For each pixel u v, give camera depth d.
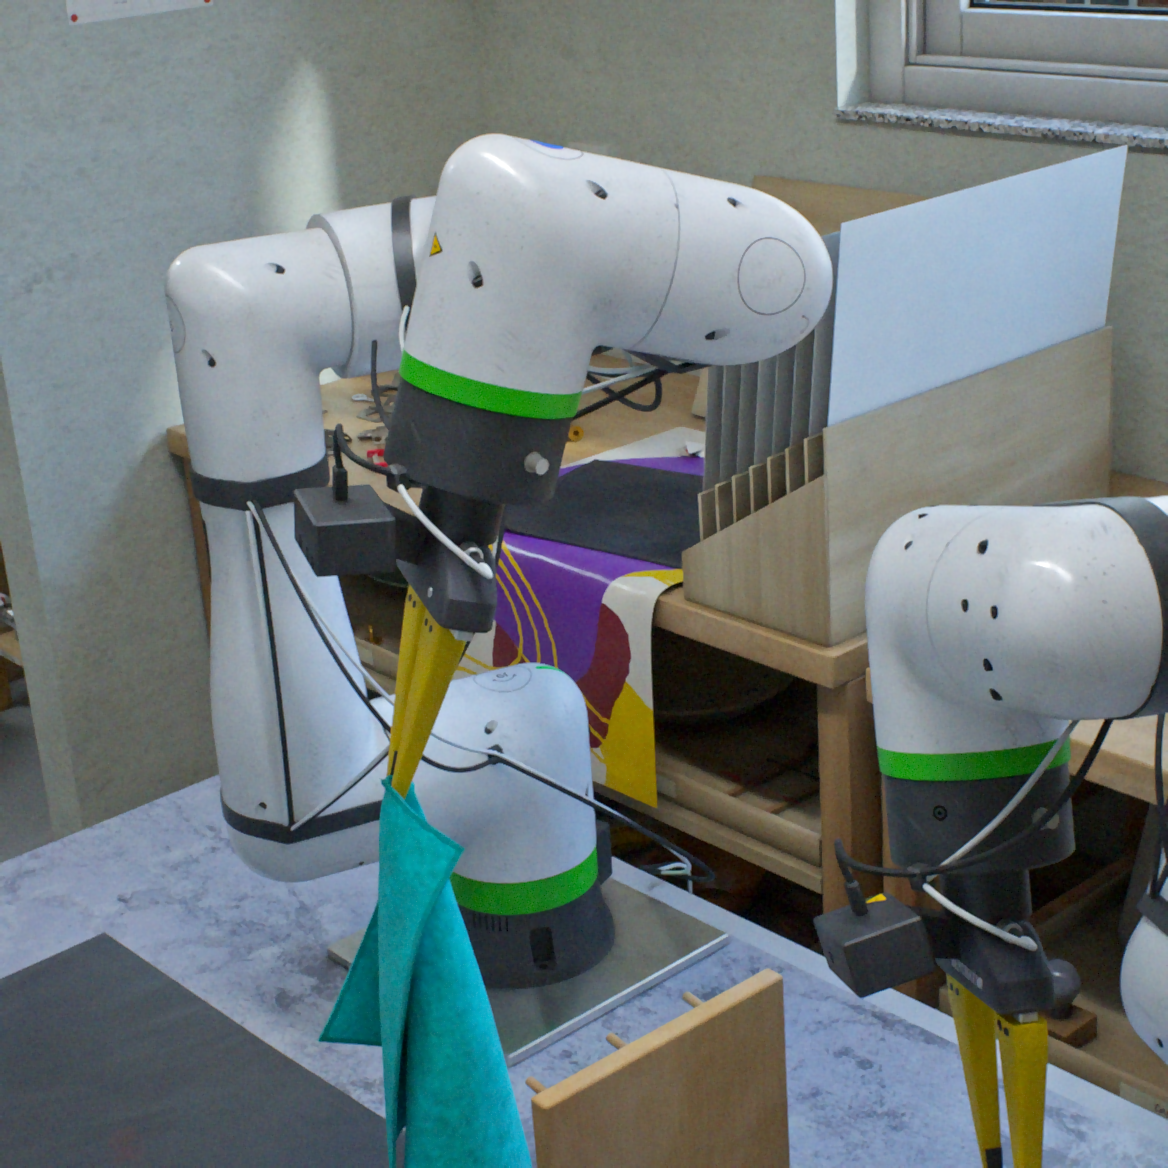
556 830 1.720
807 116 2.573
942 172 2.440
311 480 1.552
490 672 1.746
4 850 3.590
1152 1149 1.513
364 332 1.515
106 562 2.810
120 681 2.868
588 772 1.746
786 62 2.573
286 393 1.516
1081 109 2.335
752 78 2.624
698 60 2.687
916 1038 1.663
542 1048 1.684
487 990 1.752
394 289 1.514
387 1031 1.285
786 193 2.610
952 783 1.097
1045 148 2.320
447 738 1.672
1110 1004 2.019
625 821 1.674
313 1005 1.769
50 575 2.758
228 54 2.753
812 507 1.920
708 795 2.197
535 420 1.144
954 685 1.068
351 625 2.754
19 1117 1.645
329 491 1.196
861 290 1.857
